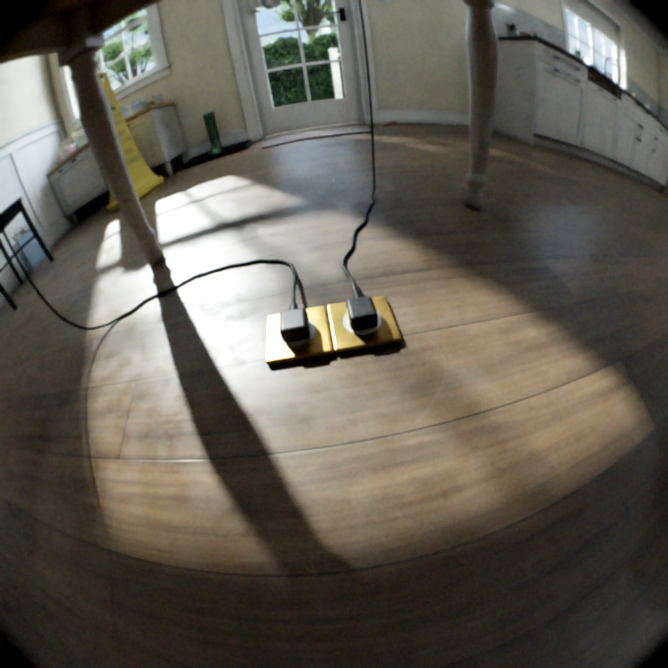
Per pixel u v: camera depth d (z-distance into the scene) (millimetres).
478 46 274
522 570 154
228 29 969
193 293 466
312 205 651
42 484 226
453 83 1461
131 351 389
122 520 213
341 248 498
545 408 256
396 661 119
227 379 334
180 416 304
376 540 203
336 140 1288
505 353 312
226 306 427
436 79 1446
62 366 391
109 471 254
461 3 823
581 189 754
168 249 618
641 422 204
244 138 1701
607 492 172
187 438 284
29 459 251
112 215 1137
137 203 464
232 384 329
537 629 104
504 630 117
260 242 552
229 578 183
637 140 1026
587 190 757
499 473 223
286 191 753
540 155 1131
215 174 1120
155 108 1104
